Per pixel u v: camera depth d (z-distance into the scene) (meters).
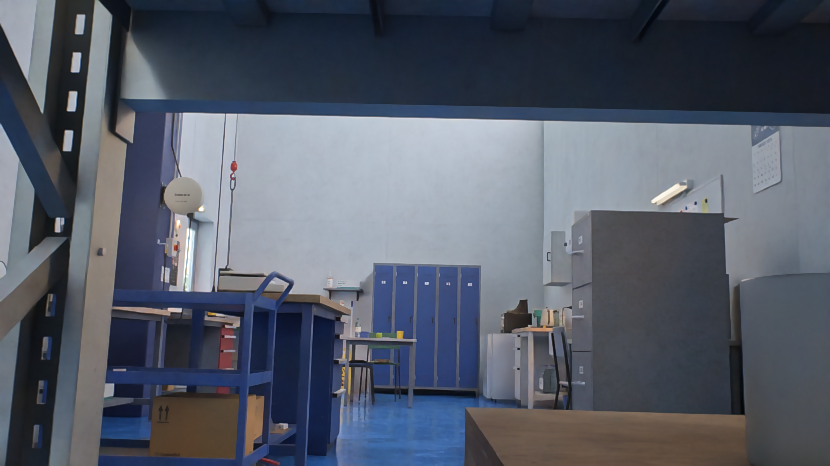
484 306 10.609
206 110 0.889
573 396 3.739
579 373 3.608
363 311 10.623
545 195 10.676
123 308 5.197
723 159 4.248
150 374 2.936
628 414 0.762
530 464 0.413
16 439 0.825
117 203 0.870
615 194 6.681
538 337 8.742
